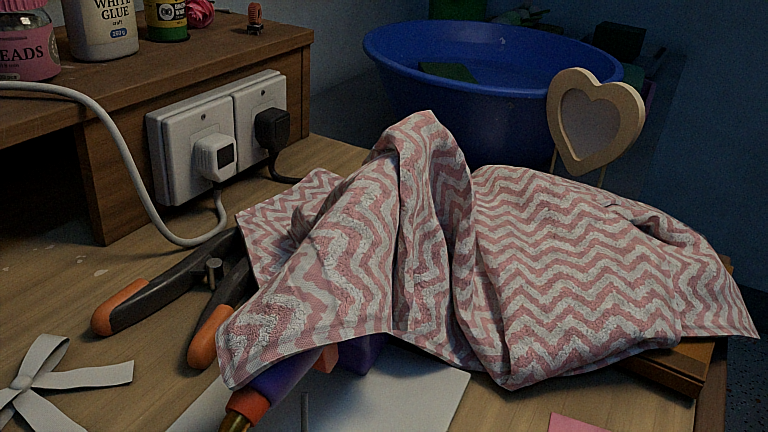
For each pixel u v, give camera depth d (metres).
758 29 1.546
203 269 0.472
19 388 0.368
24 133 0.417
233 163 0.565
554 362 0.402
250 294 0.482
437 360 0.433
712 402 0.418
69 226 0.546
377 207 0.338
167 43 0.600
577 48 1.018
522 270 0.447
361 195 0.339
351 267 0.310
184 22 0.607
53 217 0.557
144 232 0.547
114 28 0.528
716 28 1.589
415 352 0.439
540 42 1.068
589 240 0.467
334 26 1.131
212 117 0.555
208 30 0.654
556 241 0.476
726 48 1.597
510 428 0.385
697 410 0.411
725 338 0.480
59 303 0.455
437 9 1.213
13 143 0.412
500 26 1.093
